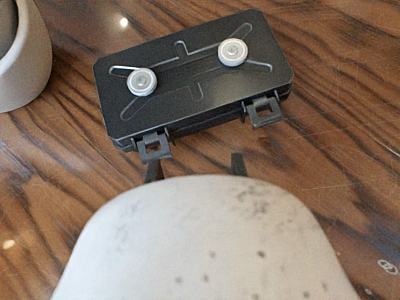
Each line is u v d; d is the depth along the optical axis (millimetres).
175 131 174
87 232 58
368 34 207
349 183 179
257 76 165
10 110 198
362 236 170
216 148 194
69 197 194
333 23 212
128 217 53
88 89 216
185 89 167
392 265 165
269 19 218
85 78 220
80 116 211
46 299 178
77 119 210
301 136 191
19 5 161
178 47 177
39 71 180
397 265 165
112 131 164
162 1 233
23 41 157
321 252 50
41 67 180
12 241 190
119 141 166
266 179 185
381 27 207
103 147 202
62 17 238
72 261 54
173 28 224
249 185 60
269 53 169
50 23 237
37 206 195
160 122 163
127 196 61
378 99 193
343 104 194
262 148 191
